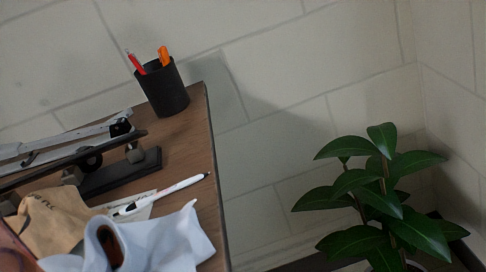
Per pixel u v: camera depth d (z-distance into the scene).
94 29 0.824
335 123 1.016
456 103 0.857
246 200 1.090
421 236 0.722
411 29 0.925
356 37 0.915
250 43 0.886
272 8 0.856
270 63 0.914
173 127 0.736
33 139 0.918
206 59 0.888
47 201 0.522
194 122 0.725
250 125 0.983
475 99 0.779
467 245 1.076
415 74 0.983
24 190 0.719
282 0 0.852
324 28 0.894
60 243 0.495
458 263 1.151
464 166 0.927
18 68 0.838
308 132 1.017
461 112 0.850
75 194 0.575
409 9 0.902
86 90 0.882
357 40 0.919
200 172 0.577
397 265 0.819
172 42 0.860
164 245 0.394
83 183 0.639
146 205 0.545
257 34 0.878
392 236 0.826
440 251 0.700
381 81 0.978
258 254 1.192
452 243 1.168
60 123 0.909
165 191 0.549
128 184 0.615
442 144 0.999
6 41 0.810
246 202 1.093
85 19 0.812
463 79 0.795
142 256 0.425
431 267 1.168
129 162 0.648
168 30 0.846
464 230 0.889
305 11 0.870
